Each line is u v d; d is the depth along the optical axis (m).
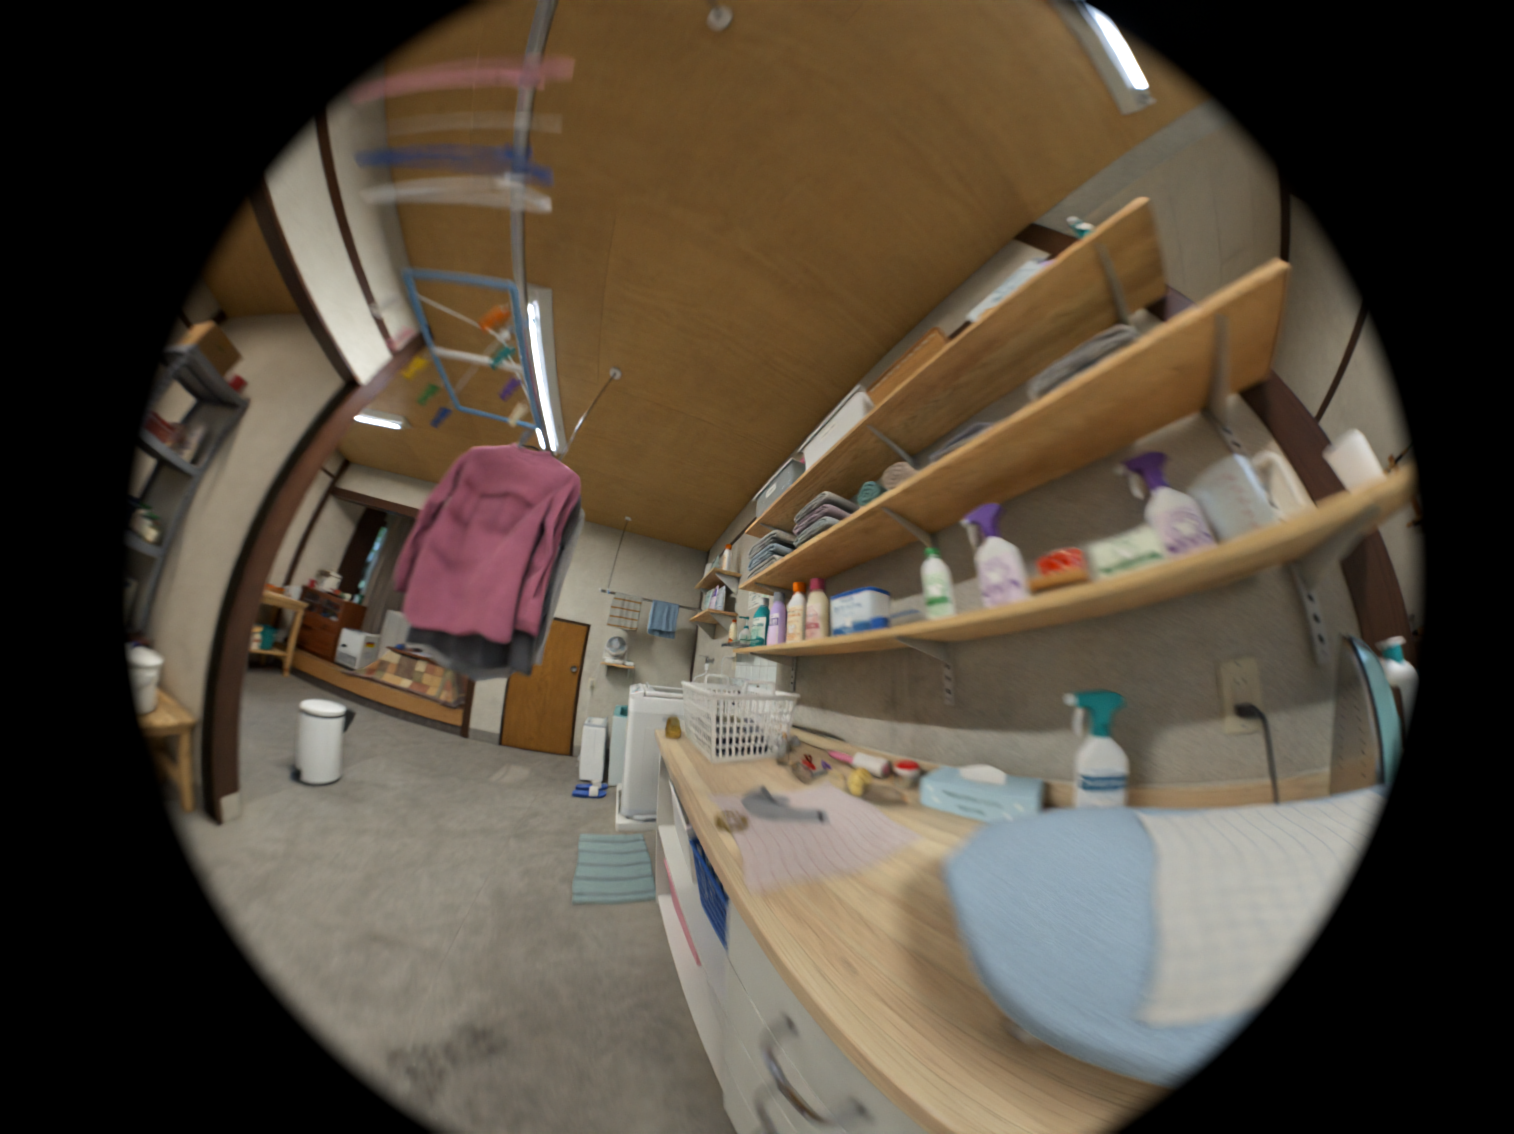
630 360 1.120
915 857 0.267
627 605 2.464
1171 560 0.141
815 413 1.465
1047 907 0.078
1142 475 0.240
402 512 1.568
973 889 0.126
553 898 0.538
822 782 0.591
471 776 1.083
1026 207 0.303
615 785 1.706
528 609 0.575
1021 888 0.108
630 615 2.458
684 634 3.043
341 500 1.133
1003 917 0.087
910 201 0.432
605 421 1.501
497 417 0.451
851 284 0.775
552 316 0.805
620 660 2.485
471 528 0.540
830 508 0.892
